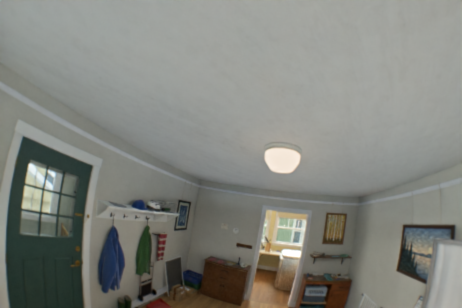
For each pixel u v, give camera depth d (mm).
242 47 476
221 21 390
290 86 608
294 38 399
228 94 742
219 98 783
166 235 2656
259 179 2610
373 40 294
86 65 557
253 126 999
